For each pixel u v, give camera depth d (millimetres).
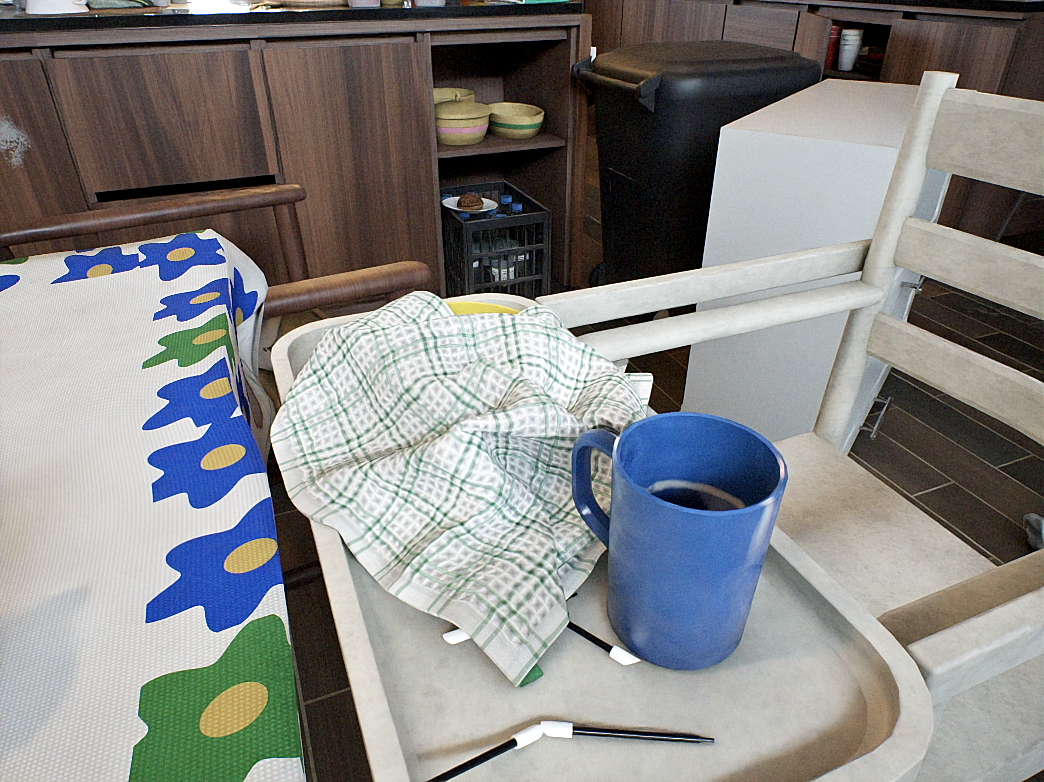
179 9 1936
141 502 413
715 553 272
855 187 1260
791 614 342
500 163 2896
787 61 1939
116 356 562
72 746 286
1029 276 599
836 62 3093
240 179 2546
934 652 304
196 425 462
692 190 2004
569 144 2351
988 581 382
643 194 2069
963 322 2353
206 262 698
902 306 1761
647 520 275
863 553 660
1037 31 2201
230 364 546
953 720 516
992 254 621
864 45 2997
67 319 633
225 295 627
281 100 1938
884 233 698
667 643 304
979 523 1521
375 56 1976
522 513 369
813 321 1407
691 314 667
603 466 379
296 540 1483
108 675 312
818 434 821
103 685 308
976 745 499
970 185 2429
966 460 1711
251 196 1364
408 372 406
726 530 265
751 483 313
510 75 2665
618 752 283
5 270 697
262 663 303
